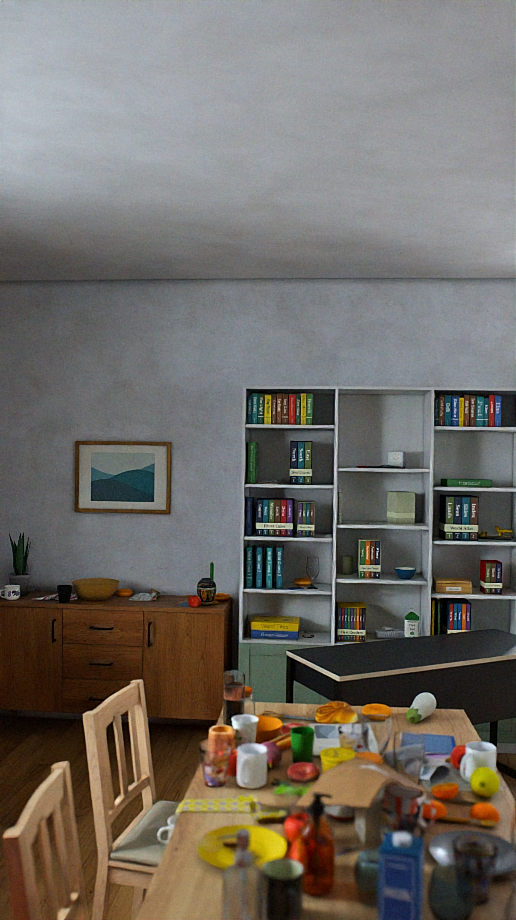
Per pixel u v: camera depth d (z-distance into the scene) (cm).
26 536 486.3
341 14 189.4
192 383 476.9
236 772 214.3
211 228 370.4
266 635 444.7
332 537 445.1
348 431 465.5
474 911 149.9
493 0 181.7
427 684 339.8
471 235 374.1
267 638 444.7
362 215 347.1
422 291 464.7
